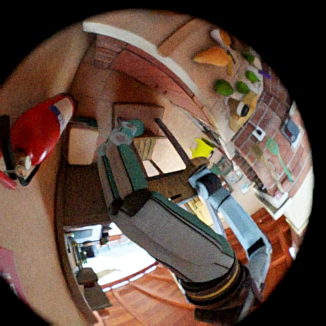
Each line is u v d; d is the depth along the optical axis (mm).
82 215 766
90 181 1045
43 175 409
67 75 287
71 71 302
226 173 2837
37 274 100
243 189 2600
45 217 387
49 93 214
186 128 1460
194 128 1517
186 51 92
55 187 724
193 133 1615
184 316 390
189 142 1786
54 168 675
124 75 602
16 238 87
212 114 327
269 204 359
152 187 501
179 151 791
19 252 74
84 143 716
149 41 69
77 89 534
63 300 127
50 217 483
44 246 264
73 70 322
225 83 144
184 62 123
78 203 815
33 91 97
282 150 180
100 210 895
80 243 1152
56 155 707
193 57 106
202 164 462
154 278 2006
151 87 718
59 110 170
